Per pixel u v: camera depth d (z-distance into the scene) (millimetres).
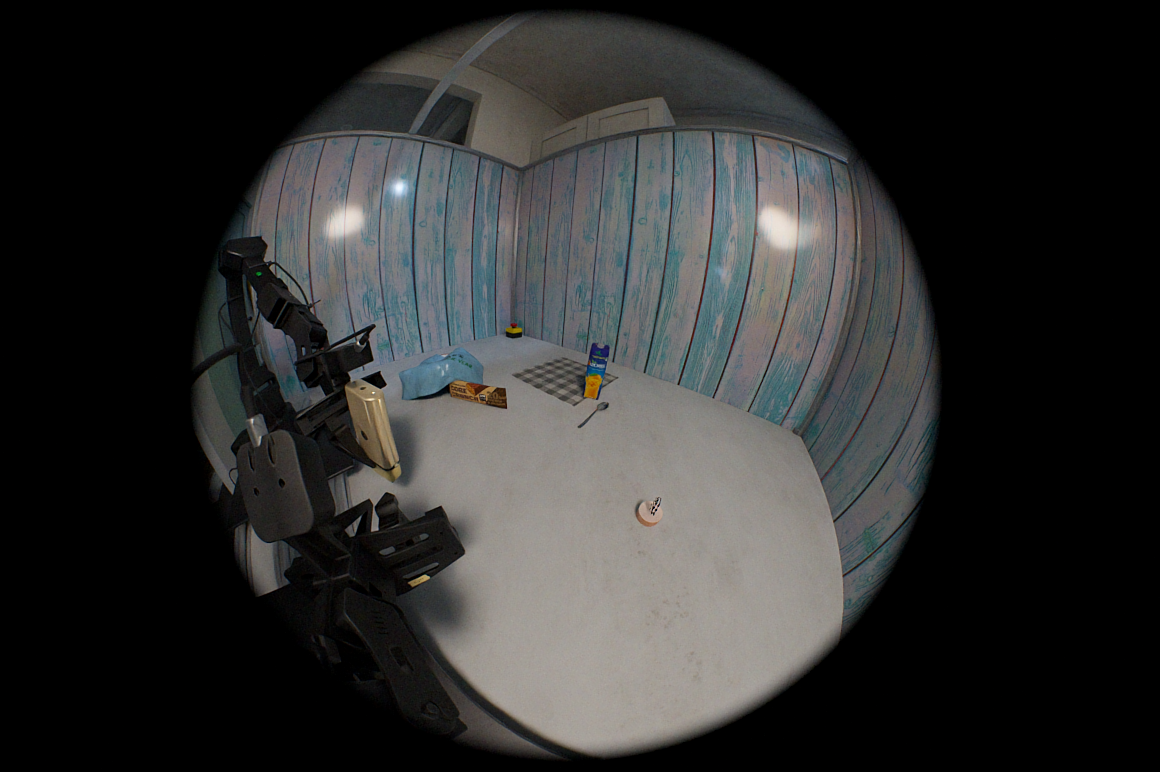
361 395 159
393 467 206
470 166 602
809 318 357
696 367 669
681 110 499
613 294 783
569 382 678
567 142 665
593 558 216
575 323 948
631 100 541
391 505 113
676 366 718
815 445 343
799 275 338
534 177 771
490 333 1130
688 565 194
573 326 961
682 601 150
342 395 186
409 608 113
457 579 166
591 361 535
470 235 797
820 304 316
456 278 844
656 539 237
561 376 714
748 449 408
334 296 444
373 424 171
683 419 527
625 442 435
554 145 710
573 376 722
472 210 738
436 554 101
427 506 248
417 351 822
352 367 145
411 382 492
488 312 1067
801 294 354
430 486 282
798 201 233
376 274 551
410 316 739
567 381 684
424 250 667
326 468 206
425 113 234
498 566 194
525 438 424
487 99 425
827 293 287
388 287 613
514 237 973
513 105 534
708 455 397
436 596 139
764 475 324
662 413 549
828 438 291
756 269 428
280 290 94
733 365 578
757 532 213
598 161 571
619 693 57
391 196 441
